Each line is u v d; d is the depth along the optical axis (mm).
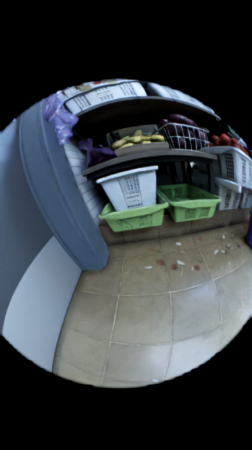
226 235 328
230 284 151
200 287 232
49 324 174
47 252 294
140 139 228
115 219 382
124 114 195
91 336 194
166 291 284
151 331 180
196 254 351
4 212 131
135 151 261
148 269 391
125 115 205
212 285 207
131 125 323
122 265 452
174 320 183
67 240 364
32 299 170
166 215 428
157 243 500
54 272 304
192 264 324
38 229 268
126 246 555
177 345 98
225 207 307
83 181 419
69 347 136
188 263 337
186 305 208
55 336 157
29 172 190
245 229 243
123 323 229
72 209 297
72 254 410
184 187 511
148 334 173
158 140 213
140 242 548
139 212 330
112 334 198
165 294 276
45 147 154
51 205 271
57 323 209
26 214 218
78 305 317
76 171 361
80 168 393
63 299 299
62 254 368
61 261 354
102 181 364
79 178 386
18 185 169
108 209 453
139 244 537
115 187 380
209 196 298
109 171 344
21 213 198
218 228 396
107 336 192
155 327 188
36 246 252
